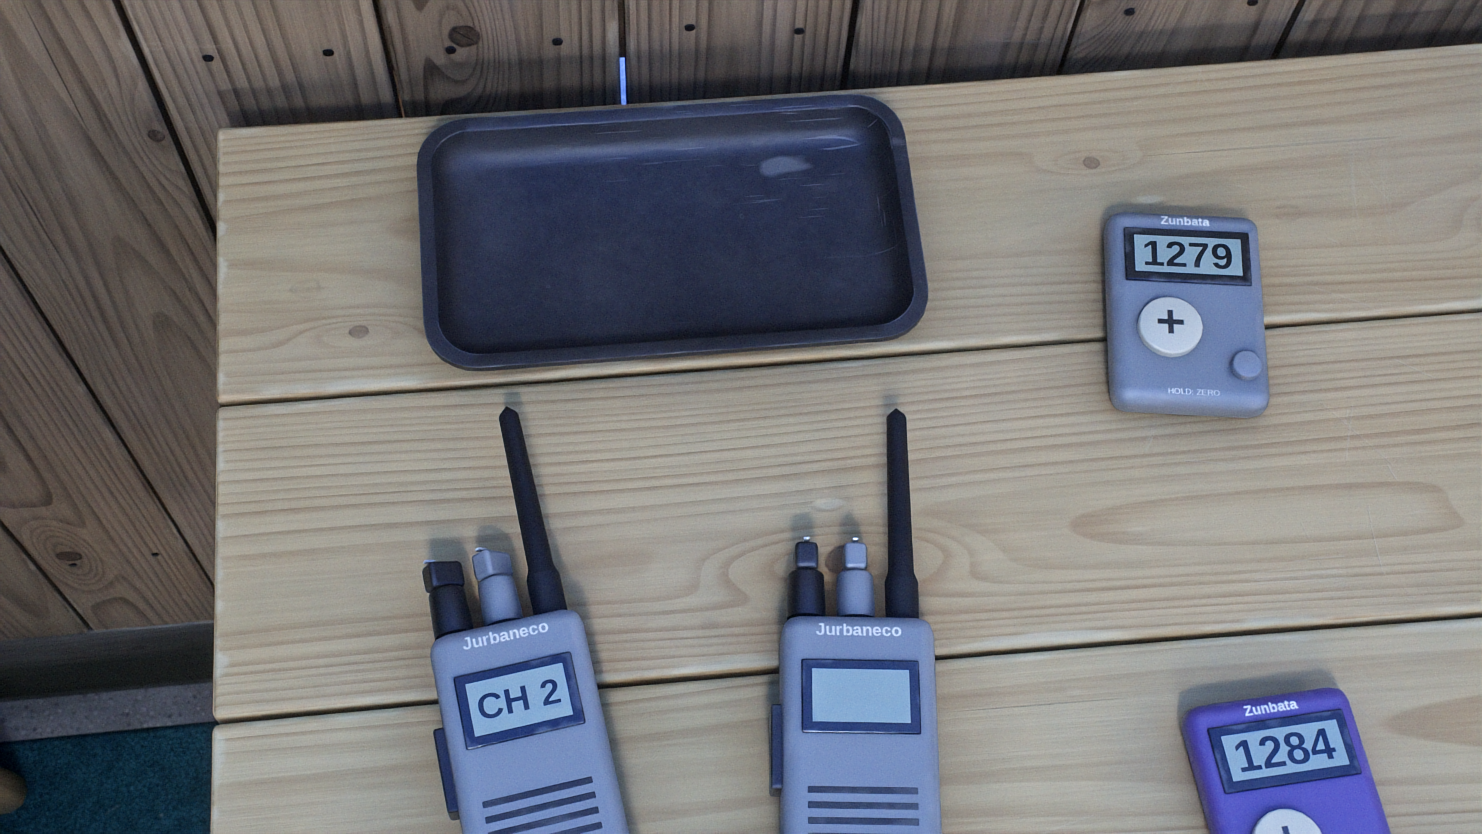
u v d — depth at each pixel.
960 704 0.787
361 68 0.908
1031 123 0.897
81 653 1.602
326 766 0.769
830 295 0.855
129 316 1.099
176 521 1.371
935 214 0.877
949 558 0.812
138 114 0.924
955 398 0.841
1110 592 0.809
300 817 0.760
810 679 0.753
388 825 0.760
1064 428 0.837
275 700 0.778
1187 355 0.830
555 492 0.817
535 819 0.729
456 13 0.878
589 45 0.909
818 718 0.746
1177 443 0.836
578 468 0.822
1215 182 0.888
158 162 0.962
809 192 0.875
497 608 0.768
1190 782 0.778
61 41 0.869
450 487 0.817
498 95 0.939
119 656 1.619
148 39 0.875
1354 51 0.979
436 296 0.831
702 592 0.802
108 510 1.345
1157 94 0.906
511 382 0.841
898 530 0.790
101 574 1.451
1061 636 0.800
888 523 0.794
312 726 0.775
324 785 0.766
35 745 1.673
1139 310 0.838
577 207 0.868
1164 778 0.778
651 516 0.815
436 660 0.754
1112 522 0.821
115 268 1.050
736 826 0.765
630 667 0.789
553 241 0.861
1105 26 0.938
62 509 1.336
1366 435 0.841
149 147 0.949
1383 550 0.820
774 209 0.871
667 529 0.813
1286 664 0.799
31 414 1.201
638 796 0.768
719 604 0.800
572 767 0.737
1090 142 0.894
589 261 0.857
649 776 0.771
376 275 0.855
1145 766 0.780
